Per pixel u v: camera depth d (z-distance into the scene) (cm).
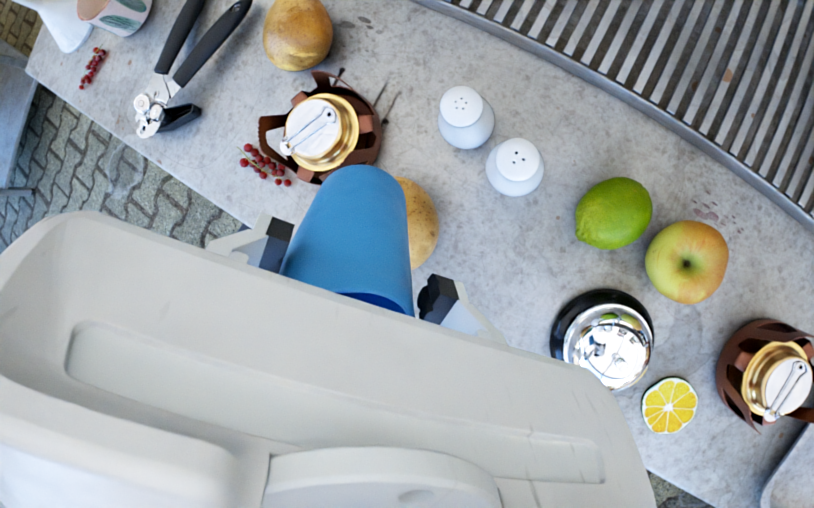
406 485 6.5
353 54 38.7
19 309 6.3
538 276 36.1
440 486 6.6
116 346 7.5
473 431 10.1
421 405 9.8
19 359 5.6
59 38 47.6
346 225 17.4
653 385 33.7
